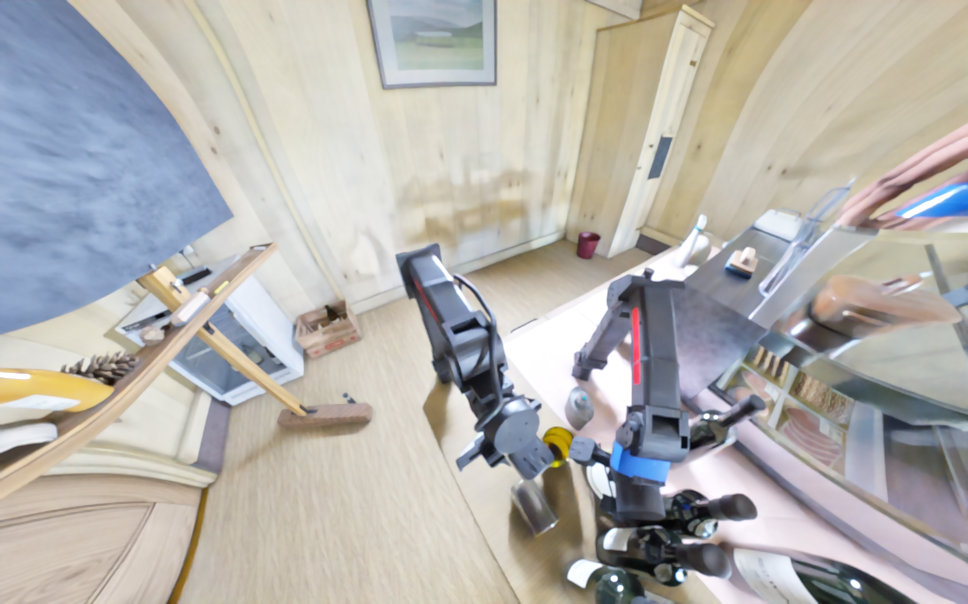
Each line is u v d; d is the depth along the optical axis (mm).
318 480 1092
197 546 841
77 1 660
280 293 1621
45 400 347
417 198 1760
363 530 935
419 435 1262
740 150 1526
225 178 1089
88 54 475
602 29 1519
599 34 1563
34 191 393
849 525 346
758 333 388
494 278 2364
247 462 1144
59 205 410
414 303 2139
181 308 590
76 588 621
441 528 941
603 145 2033
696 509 275
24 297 372
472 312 307
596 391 658
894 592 218
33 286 379
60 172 417
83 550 641
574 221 2720
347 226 1615
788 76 1180
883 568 335
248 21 796
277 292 1605
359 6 938
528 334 842
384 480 1096
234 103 930
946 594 313
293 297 1690
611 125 1883
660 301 326
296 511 980
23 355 638
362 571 819
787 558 263
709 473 465
